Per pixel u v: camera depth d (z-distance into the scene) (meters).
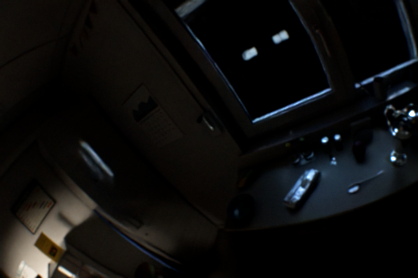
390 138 0.465
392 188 0.336
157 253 1.555
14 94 0.644
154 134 1.176
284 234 1.311
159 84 0.913
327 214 0.507
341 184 0.554
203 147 1.108
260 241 1.410
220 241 1.695
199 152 1.149
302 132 0.819
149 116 1.084
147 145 1.291
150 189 1.356
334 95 0.699
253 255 1.318
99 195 0.985
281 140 0.890
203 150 1.125
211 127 0.936
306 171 0.702
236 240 1.588
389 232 0.556
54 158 0.791
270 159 0.996
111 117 1.236
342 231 0.929
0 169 0.581
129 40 0.783
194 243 1.480
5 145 0.698
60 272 0.669
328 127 0.716
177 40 0.818
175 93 0.920
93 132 1.102
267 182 0.880
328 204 0.537
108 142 1.187
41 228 0.794
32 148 0.972
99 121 1.169
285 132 0.920
